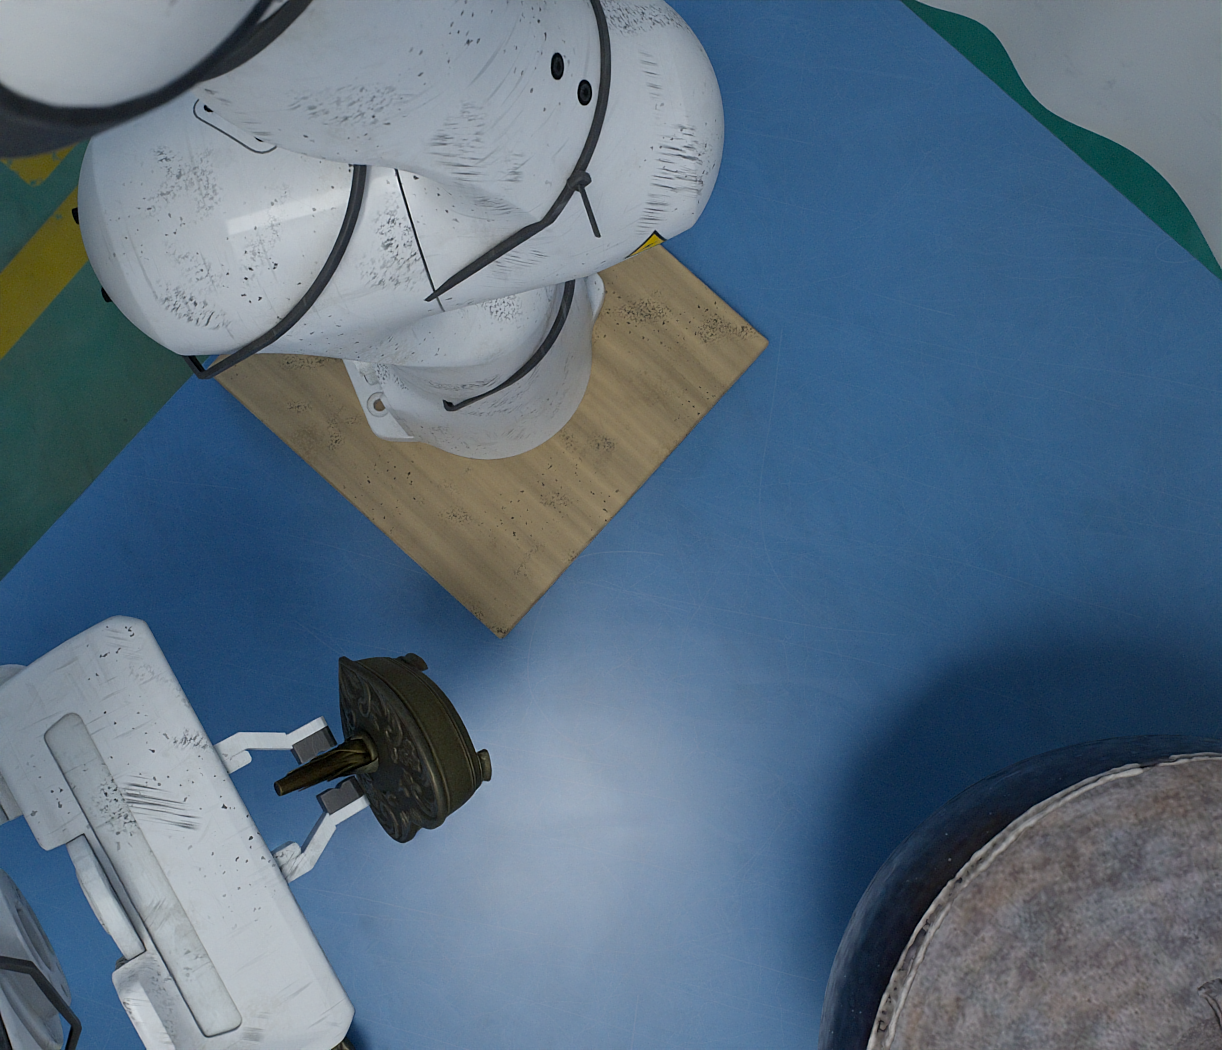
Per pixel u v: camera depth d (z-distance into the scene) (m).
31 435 1.596
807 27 0.835
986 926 0.509
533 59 0.365
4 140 0.149
